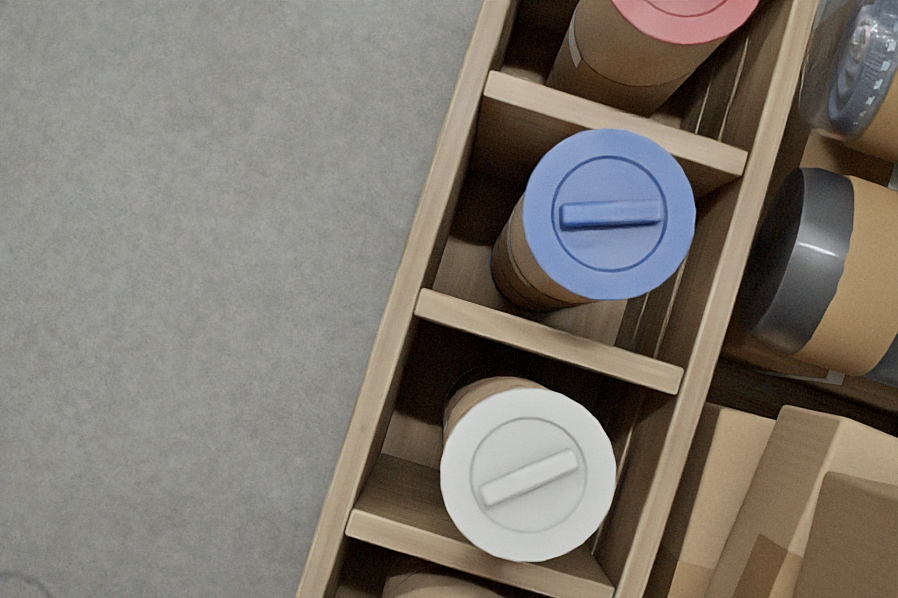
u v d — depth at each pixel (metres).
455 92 0.811
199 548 1.214
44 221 1.227
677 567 0.861
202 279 1.225
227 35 1.235
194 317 1.223
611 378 1.128
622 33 0.719
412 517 0.839
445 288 1.185
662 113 1.192
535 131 0.882
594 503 0.675
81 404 1.219
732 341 0.920
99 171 1.229
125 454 1.217
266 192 1.228
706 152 0.810
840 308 0.772
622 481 0.906
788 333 0.796
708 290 0.813
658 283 0.680
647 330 1.008
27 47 1.234
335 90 1.232
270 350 1.222
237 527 1.215
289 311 1.223
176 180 1.229
